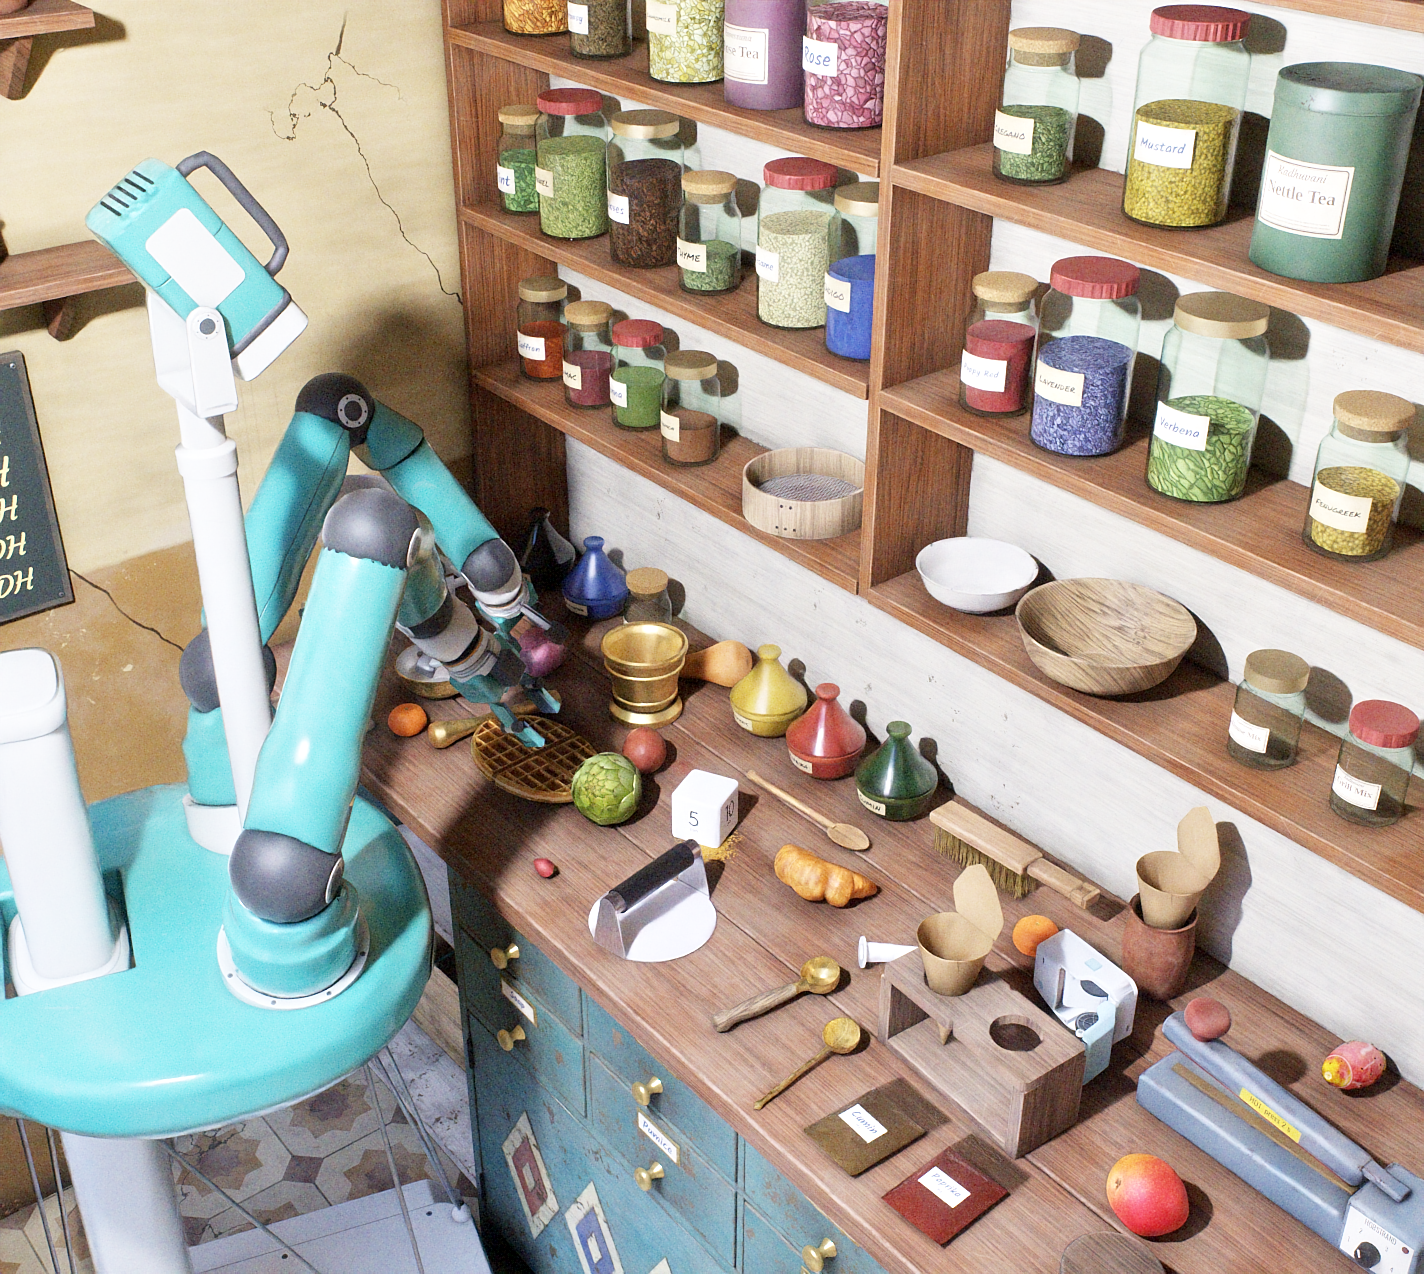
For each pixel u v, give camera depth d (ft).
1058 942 6.327
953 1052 6.172
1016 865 6.854
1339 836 5.386
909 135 5.915
